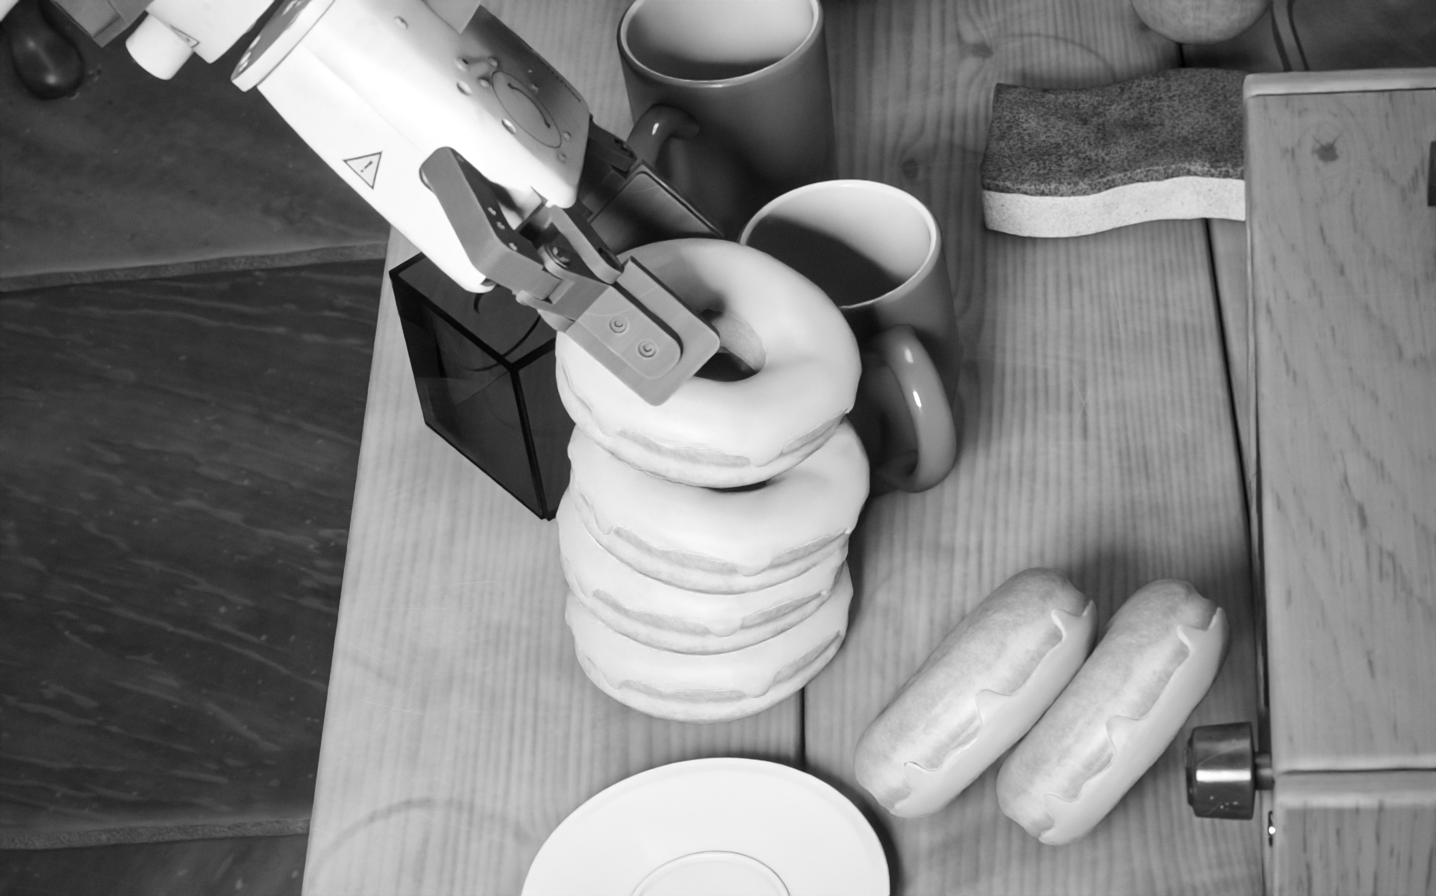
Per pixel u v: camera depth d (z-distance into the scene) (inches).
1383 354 37.64
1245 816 40.05
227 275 101.13
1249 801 39.82
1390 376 37.37
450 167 40.01
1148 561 46.06
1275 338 38.11
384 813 44.99
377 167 40.20
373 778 45.48
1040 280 50.56
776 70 49.09
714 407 41.48
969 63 54.65
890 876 42.85
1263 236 39.39
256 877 83.76
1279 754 33.77
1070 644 40.97
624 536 42.53
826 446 43.19
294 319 99.12
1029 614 40.91
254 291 100.37
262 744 86.97
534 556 48.04
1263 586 41.28
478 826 44.57
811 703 45.21
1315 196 39.76
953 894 42.48
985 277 50.80
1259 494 42.58
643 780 43.81
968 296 50.55
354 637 47.45
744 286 43.05
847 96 54.52
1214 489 46.84
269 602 90.71
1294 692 34.29
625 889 43.02
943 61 54.79
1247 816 40.04
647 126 49.19
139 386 98.07
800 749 44.78
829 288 48.38
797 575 42.77
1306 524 35.95
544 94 41.89
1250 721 43.72
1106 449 47.75
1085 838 42.78
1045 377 49.02
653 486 42.38
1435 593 34.94
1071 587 41.95
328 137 40.18
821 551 42.78
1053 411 48.48
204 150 105.82
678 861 43.19
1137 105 51.59
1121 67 53.96
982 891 42.44
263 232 102.34
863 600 46.40
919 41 55.28
